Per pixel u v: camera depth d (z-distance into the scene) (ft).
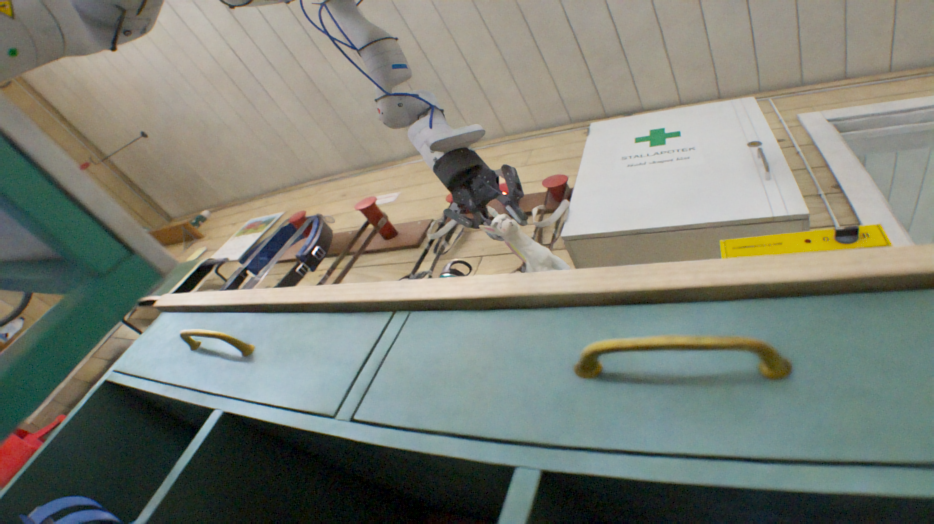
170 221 11.040
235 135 7.946
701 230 2.655
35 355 0.652
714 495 0.819
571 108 5.834
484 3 4.933
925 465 0.628
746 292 1.062
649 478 0.821
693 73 4.934
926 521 0.691
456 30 5.320
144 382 1.890
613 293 1.211
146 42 6.564
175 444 2.343
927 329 0.794
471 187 2.258
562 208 4.034
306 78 6.501
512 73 5.638
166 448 2.293
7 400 0.606
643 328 1.129
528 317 1.325
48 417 5.308
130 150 9.175
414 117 2.499
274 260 4.930
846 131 3.925
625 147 3.687
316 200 7.572
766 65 4.567
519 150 6.047
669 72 5.019
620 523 1.357
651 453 0.868
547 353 1.190
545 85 5.656
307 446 1.590
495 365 1.226
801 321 0.948
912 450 0.646
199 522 1.336
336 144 7.506
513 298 1.355
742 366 0.929
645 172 3.278
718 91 5.024
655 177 3.177
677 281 1.130
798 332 0.930
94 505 1.631
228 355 1.785
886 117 3.671
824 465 0.723
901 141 3.796
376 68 2.395
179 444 2.363
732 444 0.803
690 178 3.006
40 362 0.658
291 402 1.408
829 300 0.955
